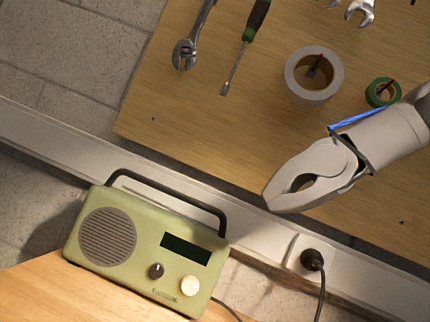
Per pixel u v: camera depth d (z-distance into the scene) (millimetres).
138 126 856
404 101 469
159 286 665
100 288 639
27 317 464
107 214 675
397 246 765
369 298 758
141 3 913
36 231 910
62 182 910
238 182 817
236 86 832
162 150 845
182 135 841
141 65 865
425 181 766
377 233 772
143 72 863
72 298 562
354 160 479
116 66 911
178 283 663
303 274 758
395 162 776
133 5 916
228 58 838
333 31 811
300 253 762
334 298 808
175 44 857
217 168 825
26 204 918
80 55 926
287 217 833
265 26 832
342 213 784
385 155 469
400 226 767
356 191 783
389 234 769
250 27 777
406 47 789
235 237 802
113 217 674
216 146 829
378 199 776
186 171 870
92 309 555
